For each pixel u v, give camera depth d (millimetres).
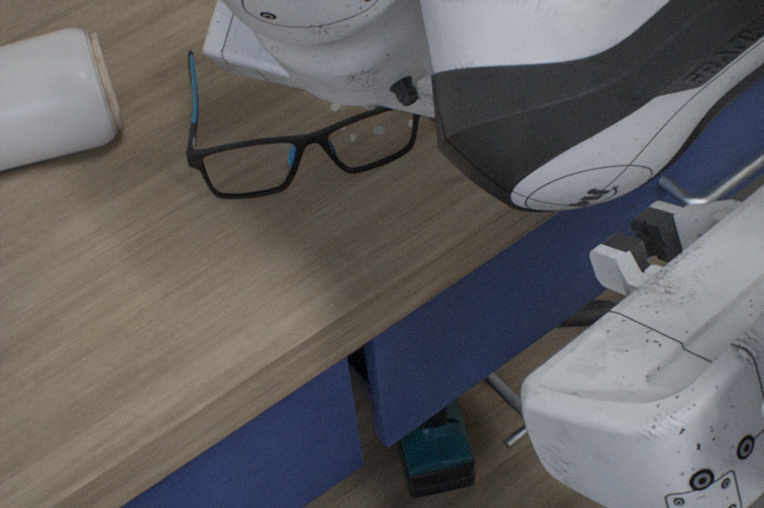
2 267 688
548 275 844
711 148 893
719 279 414
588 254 864
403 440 1292
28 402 627
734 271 415
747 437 368
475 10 424
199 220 701
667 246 478
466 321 808
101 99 698
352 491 1329
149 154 738
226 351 640
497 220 696
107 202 715
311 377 670
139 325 655
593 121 401
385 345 760
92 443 609
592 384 392
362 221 692
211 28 631
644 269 474
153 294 668
